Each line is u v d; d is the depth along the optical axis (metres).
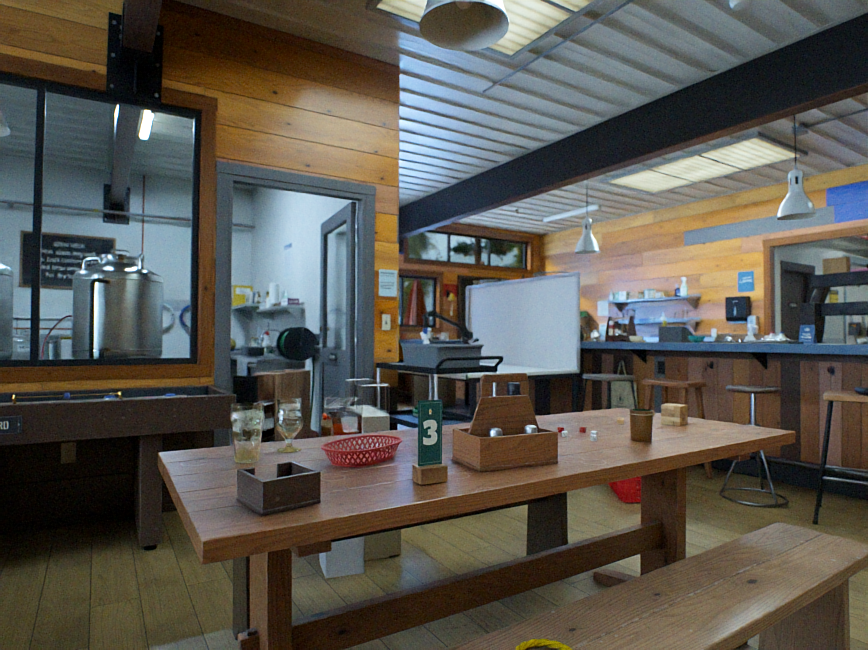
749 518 3.242
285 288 6.322
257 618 1.324
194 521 0.981
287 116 3.749
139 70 3.255
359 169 4.036
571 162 5.586
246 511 1.042
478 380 4.689
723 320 7.563
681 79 4.403
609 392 4.579
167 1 3.347
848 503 3.516
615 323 5.449
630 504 3.534
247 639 1.291
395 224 4.192
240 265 7.705
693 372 4.687
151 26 2.815
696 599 1.308
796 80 3.753
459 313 9.654
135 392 3.179
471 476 1.319
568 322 5.472
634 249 8.855
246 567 1.762
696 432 1.938
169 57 3.353
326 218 5.212
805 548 1.620
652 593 1.342
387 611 1.490
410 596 1.530
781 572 1.454
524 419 1.507
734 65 4.110
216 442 3.470
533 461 1.428
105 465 3.147
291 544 0.969
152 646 1.866
